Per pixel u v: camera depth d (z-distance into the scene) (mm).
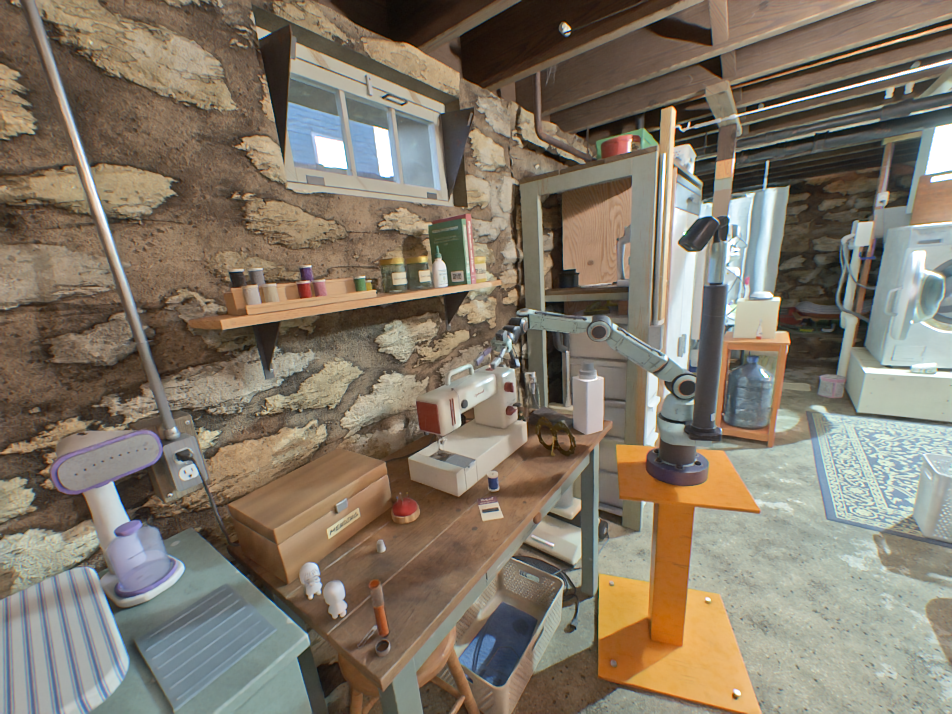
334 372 1153
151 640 562
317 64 1115
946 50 1644
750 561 1652
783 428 2793
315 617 686
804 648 1281
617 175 1519
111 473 579
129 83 744
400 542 859
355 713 999
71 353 707
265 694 525
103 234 661
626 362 1761
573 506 1837
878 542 1688
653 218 1485
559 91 1836
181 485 772
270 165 944
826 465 2282
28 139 647
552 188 1686
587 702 1185
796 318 4300
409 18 1263
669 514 1187
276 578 787
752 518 1909
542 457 1176
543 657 1332
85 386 735
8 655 448
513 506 949
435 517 936
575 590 1582
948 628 1301
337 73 1171
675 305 2036
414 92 1412
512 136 1810
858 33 1501
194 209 847
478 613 1500
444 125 1533
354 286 1014
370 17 1258
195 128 830
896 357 2756
